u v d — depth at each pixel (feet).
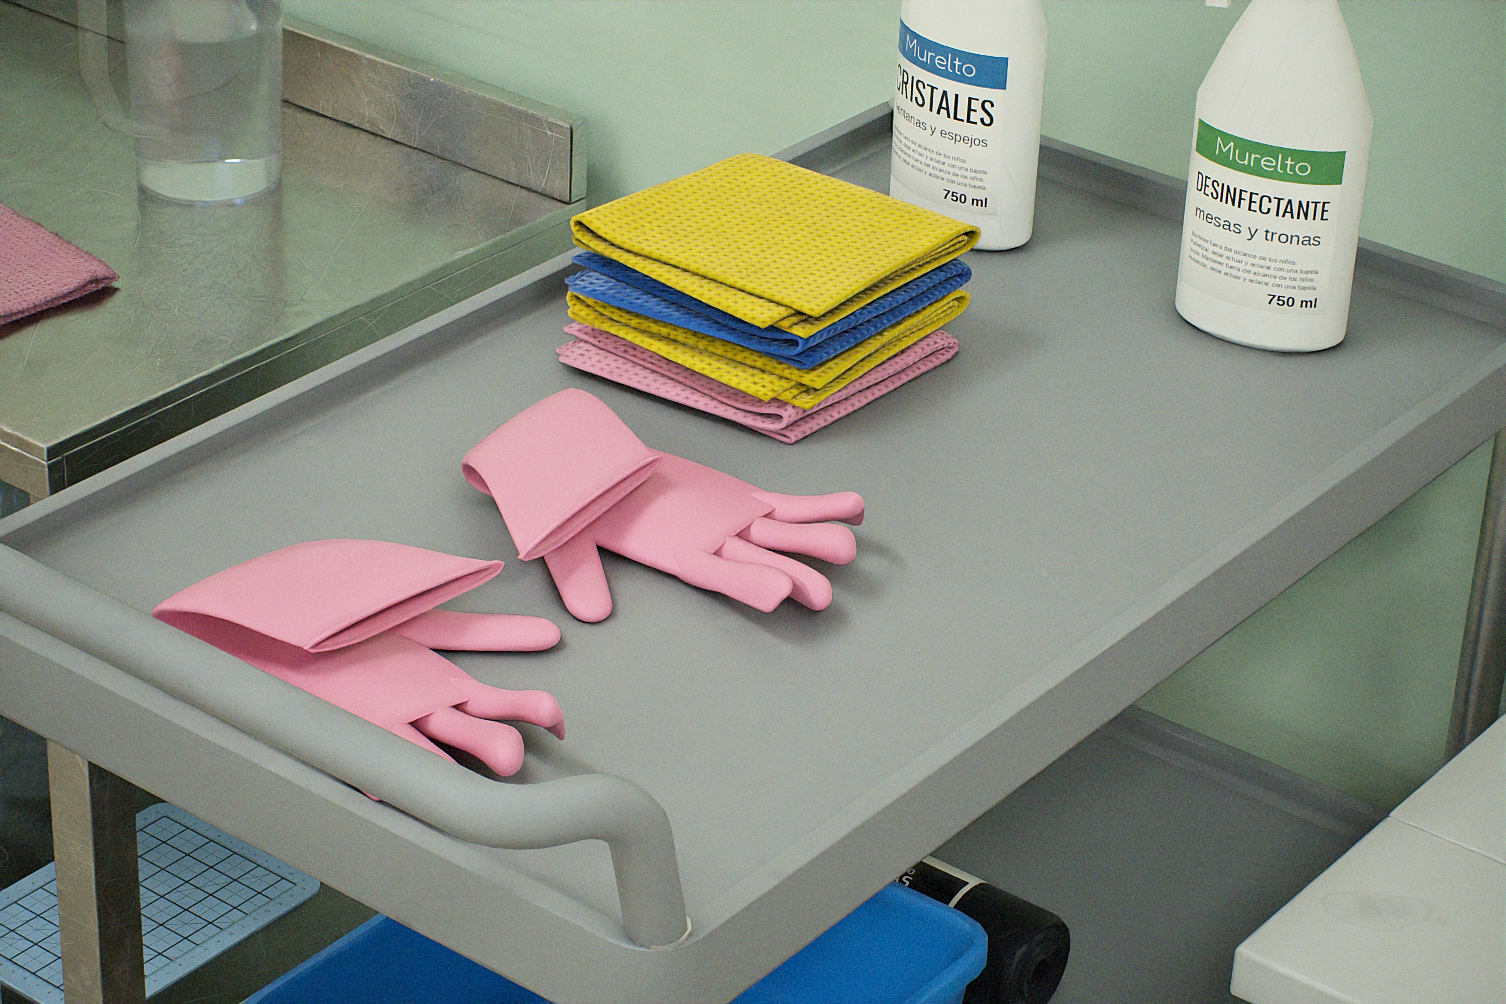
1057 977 6.463
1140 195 6.769
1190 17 6.953
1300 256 6.119
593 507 5.440
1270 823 7.034
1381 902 5.543
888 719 5.099
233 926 8.460
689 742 5.023
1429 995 5.331
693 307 5.877
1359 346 6.259
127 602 5.304
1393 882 5.594
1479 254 6.739
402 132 8.205
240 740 4.872
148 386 7.083
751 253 5.922
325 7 8.483
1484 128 6.633
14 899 8.521
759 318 5.725
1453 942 5.455
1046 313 6.327
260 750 4.851
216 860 8.701
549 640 5.206
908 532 5.593
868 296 5.859
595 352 6.046
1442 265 6.439
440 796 4.303
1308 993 5.362
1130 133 7.145
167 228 7.758
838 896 4.773
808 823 4.853
